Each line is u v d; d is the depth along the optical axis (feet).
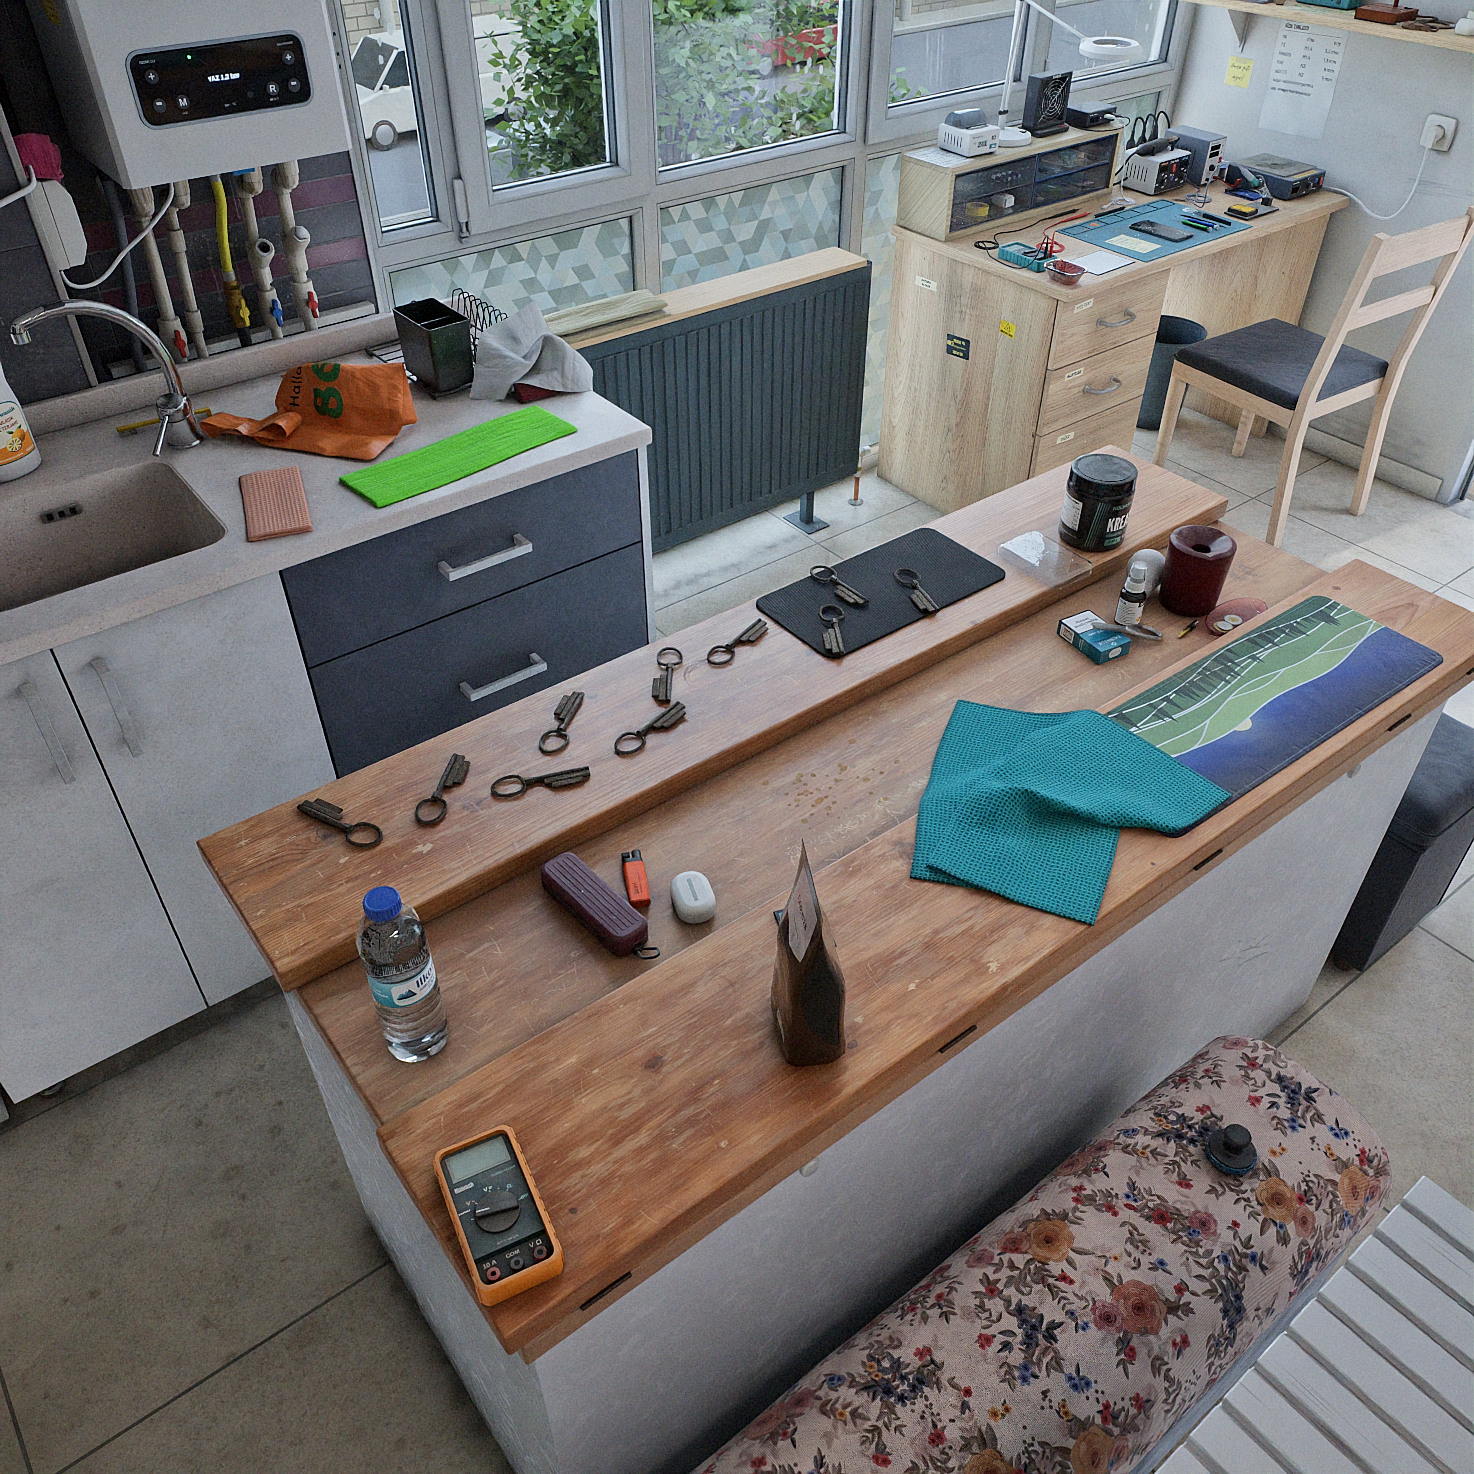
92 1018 6.609
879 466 12.421
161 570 5.693
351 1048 4.058
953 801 4.782
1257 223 10.974
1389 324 11.837
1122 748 5.021
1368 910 7.239
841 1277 4.858
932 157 10.413
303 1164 6.646
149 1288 6.128
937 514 11.933
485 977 4.283
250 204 7.510
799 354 10.459
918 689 5.528
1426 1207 3.651
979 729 5.299
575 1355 3.743
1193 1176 4.986
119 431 6.688
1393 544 11.521
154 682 5.835
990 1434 4.260
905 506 12.053
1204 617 5.963
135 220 7.172
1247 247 12.437
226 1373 5.818
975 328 10.682
